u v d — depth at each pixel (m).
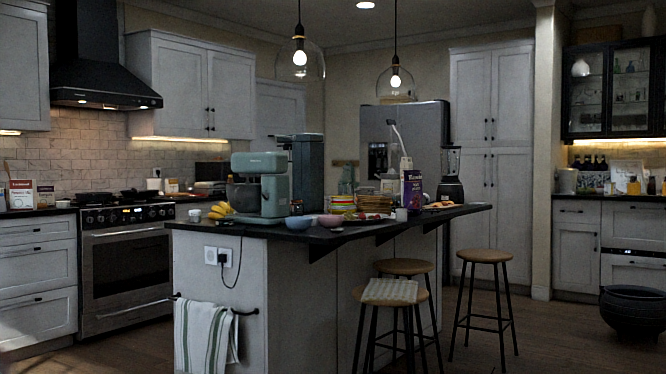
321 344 2.699
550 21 4.588
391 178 3.790
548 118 4.625
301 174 2.862
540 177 4.680
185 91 4.577
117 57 4.118
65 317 3.513
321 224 2.377
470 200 5.103
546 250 4.676
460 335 3.779
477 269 5.091
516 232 4.871
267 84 5.917
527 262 4.819
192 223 2.620
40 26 3.594
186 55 4.578
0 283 3.193
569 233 4.618
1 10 3.402
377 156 5.604
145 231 3.870
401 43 6.109
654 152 4.762
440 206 3.313
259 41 5.798
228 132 4.981
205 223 2.618
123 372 3.154
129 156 4.536
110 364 3.279
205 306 2.459
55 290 3.448
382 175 3.822
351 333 2.907
